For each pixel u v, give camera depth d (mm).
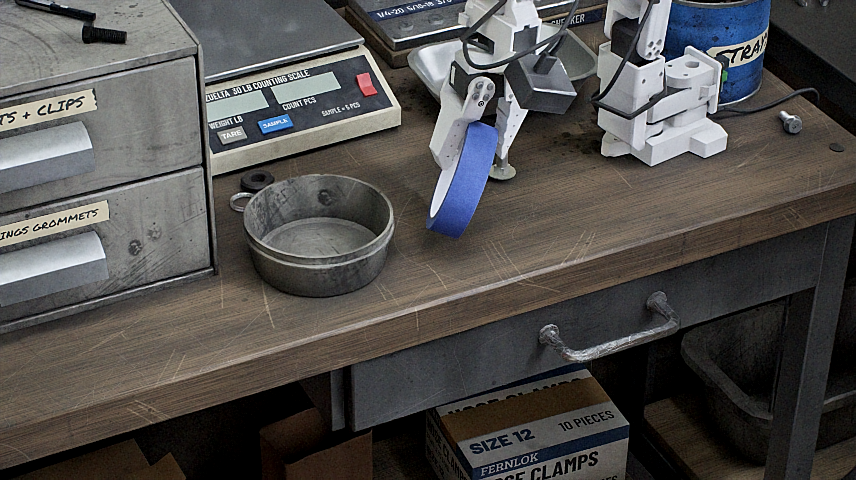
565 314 1525
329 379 1460
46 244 1351
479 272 1451
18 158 1279
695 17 1614
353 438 1958
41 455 1316
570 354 1498
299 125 1585
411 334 1423
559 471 2053
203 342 1372
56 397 1317
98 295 1400
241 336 1379
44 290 1342
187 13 1683
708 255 1535
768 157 1600
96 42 1322
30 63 1295
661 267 1516
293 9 1691
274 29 1658
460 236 1493
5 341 1371
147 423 1346
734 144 1618
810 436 1794
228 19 1674
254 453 2143
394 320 1407
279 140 1572
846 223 1644
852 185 1573
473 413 2070
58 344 1369
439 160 1441
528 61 1355
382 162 1588
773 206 1540
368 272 1425
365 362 1447
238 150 1557
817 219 1575
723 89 1659
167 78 1324
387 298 1421
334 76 1624
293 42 1637
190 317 1398
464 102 1434
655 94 1561
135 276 1407
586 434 2041
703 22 1616
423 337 1431
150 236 1393
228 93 1590
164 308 1407
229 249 1475
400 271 1451
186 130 1356
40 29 1338
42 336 1377
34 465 1998
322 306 1411
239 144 1560
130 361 1352
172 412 1352
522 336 1515
